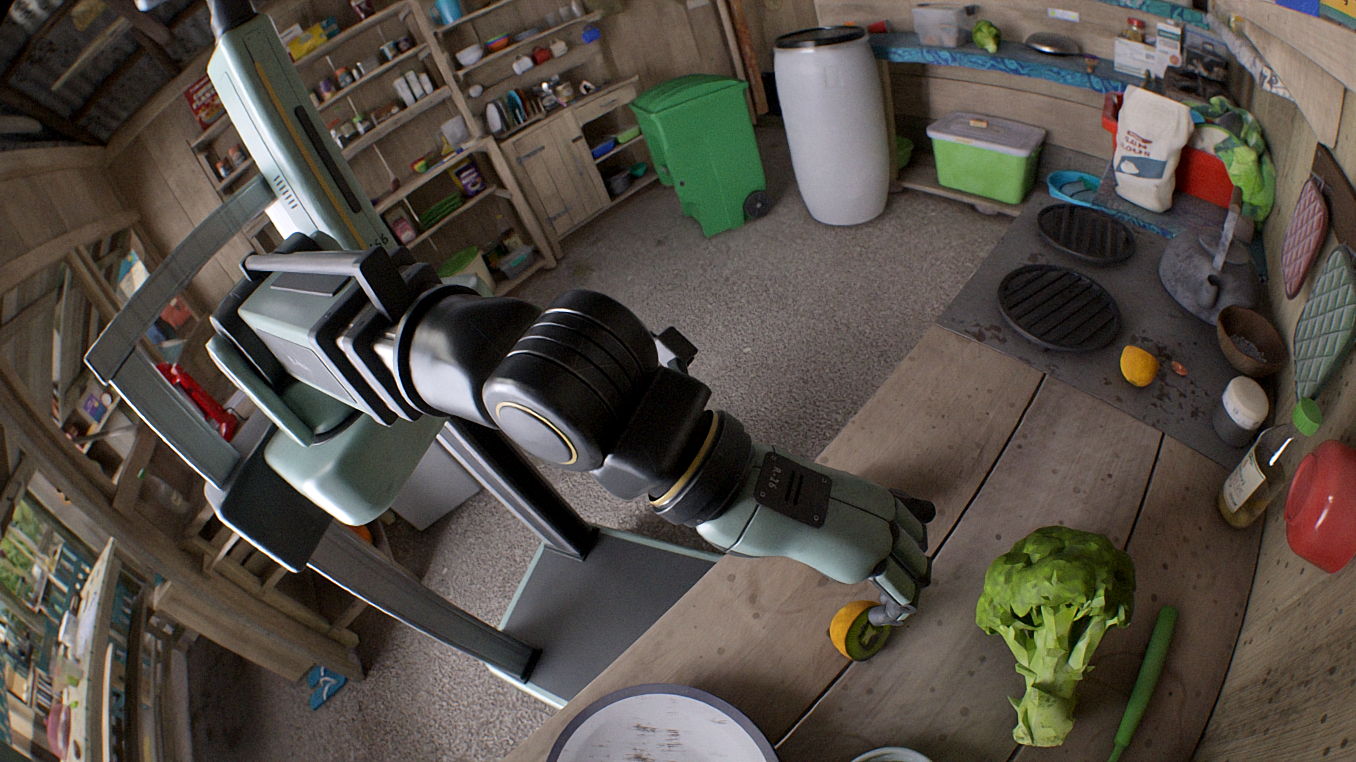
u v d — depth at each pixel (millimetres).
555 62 2603
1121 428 448
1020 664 302
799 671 402
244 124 363
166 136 1237
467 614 872
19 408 340
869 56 1783
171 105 1176
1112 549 269
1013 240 708
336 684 1349
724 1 3062
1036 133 1886
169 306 1974
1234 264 428
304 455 431
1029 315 595
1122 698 282
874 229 2310
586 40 2607
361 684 1351
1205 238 465
